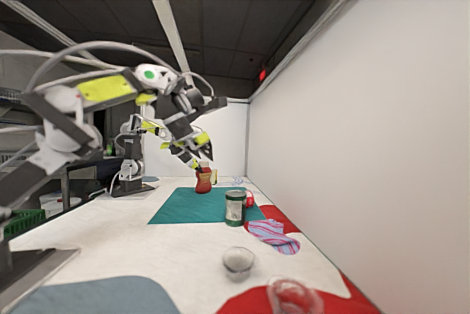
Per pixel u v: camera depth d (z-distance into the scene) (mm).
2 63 1079
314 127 410
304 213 441
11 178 214
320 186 380
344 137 313
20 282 235
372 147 254
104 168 1456
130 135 676
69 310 210
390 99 227
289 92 552
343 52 315
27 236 365
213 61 3157
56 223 431
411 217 197
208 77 3807
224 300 239
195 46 2649
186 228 448
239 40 2449
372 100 255
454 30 160
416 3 193
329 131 355
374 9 249
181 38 2429
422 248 183
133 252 337
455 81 160
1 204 210
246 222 497
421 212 187
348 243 291
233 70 3543
